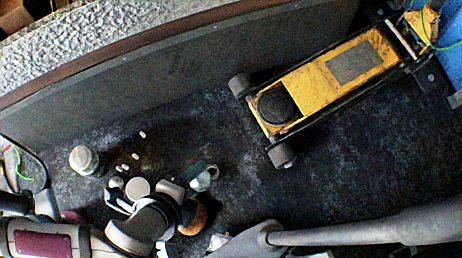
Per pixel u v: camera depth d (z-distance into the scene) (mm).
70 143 951
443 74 991
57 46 495
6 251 285
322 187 881
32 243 298
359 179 883
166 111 973
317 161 907
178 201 437
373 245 817
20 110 690
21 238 295
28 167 928
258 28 776
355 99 865
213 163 916
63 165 927
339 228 311
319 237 350
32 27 435
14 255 293
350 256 811
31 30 433
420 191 859
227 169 909
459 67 880
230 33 757
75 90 726
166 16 548
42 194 711
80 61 641
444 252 786
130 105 909
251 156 919
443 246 793
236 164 913
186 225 445
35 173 920
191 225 831
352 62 847
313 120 861
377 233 241
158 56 740
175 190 435
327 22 849
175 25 662
